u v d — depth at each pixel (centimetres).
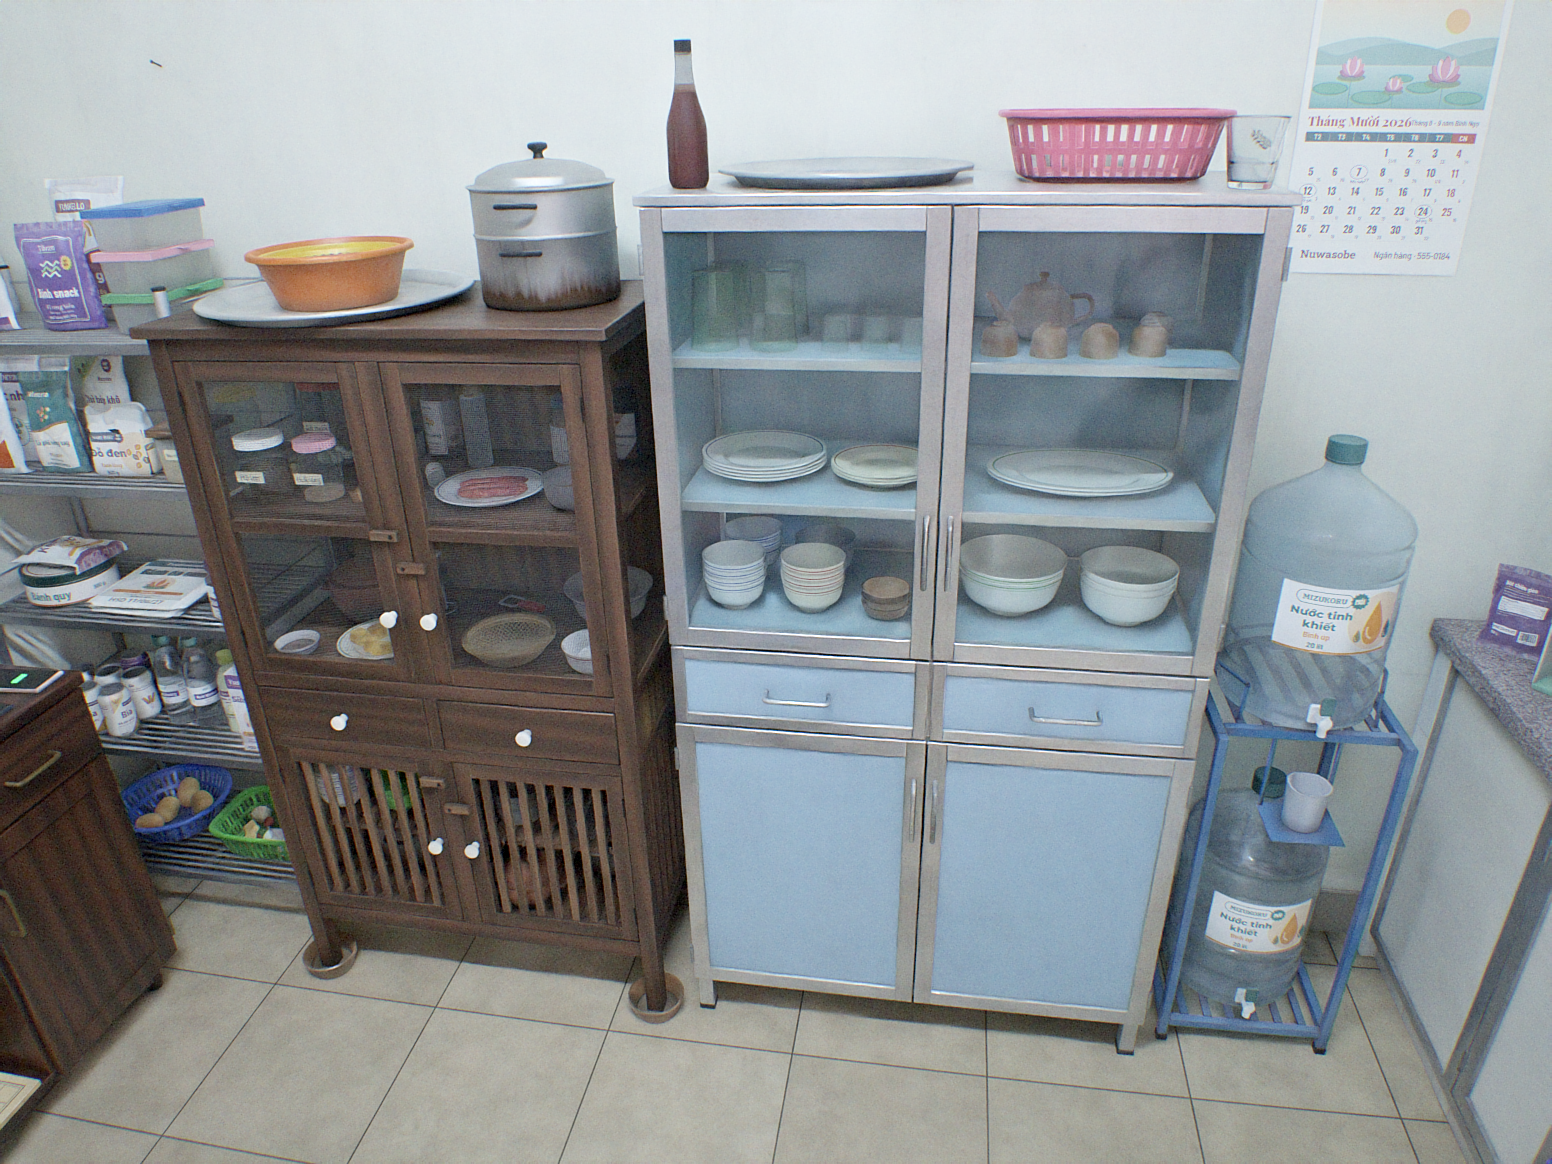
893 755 185.6
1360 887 233.8
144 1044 217.5
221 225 211.5
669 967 236.0
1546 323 177.6
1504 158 168.0
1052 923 196.7
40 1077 197.7
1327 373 187.8
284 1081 209.0
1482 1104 177.9
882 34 176.5
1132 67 172.2
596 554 177.7
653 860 208.9
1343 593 169.5
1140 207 140.5
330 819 219.8
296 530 186.3
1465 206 171.9
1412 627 205.5
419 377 169.1
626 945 216.7
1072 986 202.7
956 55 176.0
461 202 201.3
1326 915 237.7
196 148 205.3
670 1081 208.1
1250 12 165.7
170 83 200.4
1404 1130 191.9
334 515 186.2
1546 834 163.7
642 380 190.2
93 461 204.7
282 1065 212.6
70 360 216.5
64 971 199.8
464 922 222.1
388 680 197.8
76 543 224.4
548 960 238.6
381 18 188.8
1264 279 141.7
